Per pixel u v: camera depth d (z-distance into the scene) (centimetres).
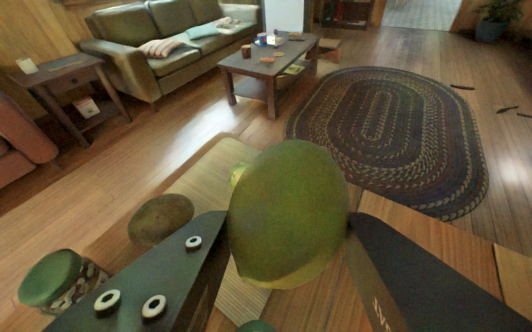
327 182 8.7
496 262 29.7
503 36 287.5
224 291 28.7
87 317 5.7
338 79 222.4
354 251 9.2
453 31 311.7
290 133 159.9
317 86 213.7
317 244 7.9
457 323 5.3
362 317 26.0
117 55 162.3
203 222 10.1
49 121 195.1
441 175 122.5
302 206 8.0
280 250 7.8
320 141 151.1
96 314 5.7
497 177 119.8
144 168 142.7
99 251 34.1
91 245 34.9
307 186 8.4
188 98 212.9
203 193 41.0
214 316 26.9
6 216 120.7
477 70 219.6
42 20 174.9
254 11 272.8
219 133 55.4
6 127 114.0
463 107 171.2
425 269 7.0
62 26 186.0
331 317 26.1
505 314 5.5
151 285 6.7
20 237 110.4
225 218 10.4
